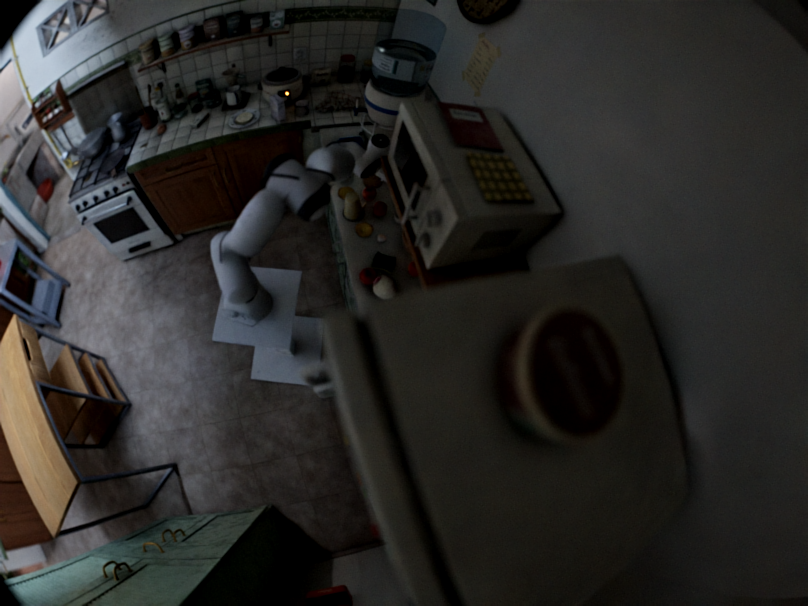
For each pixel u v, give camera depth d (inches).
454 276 34.79
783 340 10.51
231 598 22.93
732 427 14.82
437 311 16.58
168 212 61.12
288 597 38.63
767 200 10.05
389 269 48.20
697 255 17.11
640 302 21.61
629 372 18.86
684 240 17.95
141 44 27.20
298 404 70.06
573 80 22.41
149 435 55.28
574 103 23.63
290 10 41.38
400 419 14.26
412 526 12.69
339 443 69.46
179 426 59.12
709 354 17.22
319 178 29.37
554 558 13.22
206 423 61.77
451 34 36.94
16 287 37.22
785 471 8.76
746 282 13.30
